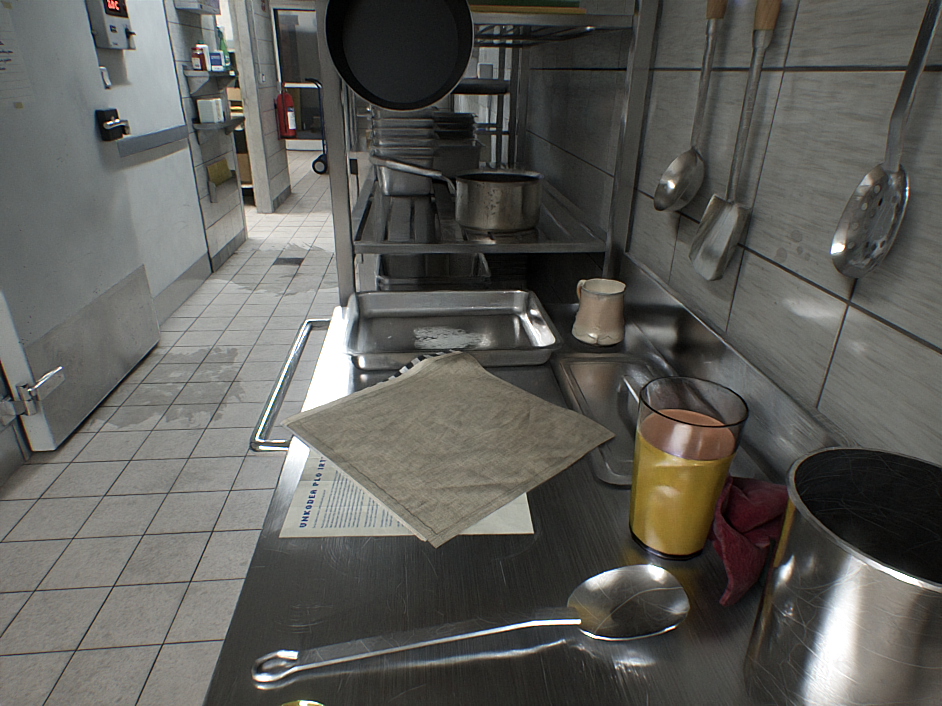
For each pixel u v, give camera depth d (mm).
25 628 1537
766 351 713
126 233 2755
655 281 958
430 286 1666
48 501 1975
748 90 685
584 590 499
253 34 5351
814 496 420
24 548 1785
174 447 2261
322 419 743
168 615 1576
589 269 1435
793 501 358
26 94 2082
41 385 2095
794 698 379
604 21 999
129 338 2757
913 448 506
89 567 1721
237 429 2379
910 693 332
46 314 2157
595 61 1359
